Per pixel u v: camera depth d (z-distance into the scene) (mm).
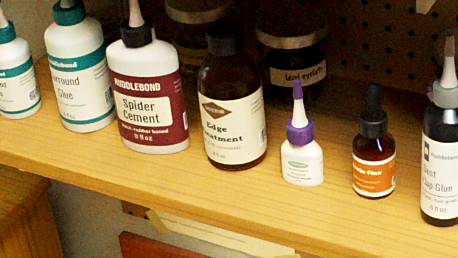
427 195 800
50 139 978
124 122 932
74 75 942
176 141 929
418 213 829
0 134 995
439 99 751
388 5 968
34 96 1013
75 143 968
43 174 957
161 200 888
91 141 968
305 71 950
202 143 948
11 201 1292
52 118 1011
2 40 974
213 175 903
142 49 883
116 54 892
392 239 805
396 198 849
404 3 957
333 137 936
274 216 845
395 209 837
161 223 1324
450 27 945
